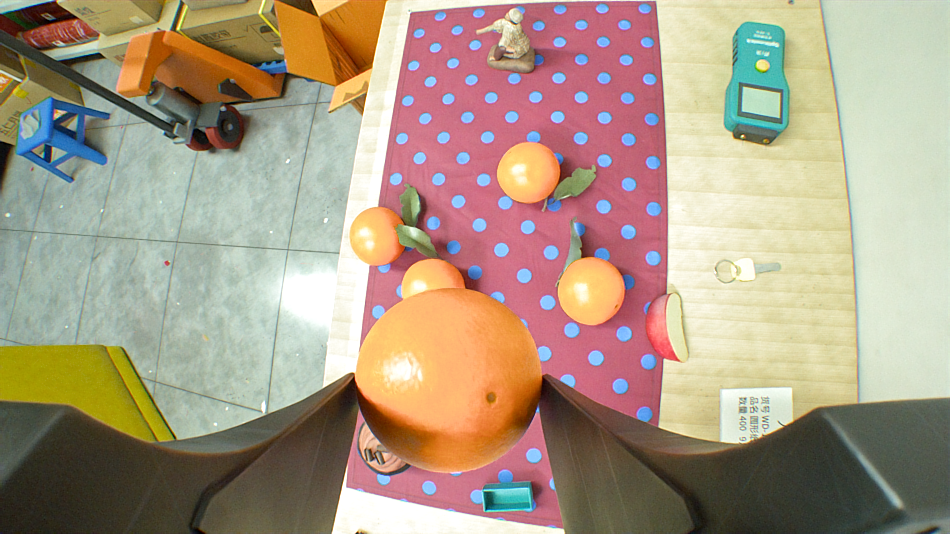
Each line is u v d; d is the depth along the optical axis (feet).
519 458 1.306
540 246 1.428
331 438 0.359
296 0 4.426
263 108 5.475
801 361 1.167
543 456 1.291
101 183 6.068
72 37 6.151
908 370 0.956
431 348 0.378
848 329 1.149
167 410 4.919
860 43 1.183
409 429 0.370
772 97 1.257
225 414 4.708
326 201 4.932
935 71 0.919
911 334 0.957
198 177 5.520
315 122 5.207
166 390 4.979
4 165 6.934
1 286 6.257
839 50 1.287
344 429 0.400
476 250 1.475
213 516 0.173
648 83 1.452
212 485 0.179
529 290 1.408
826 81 1.306
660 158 1.392
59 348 4.437
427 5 1.744
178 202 5.526
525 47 1.426
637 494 0.225
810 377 1.151
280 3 3.830
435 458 0.379
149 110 6.109
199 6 4.312
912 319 0.958
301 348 4.640
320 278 4.753
